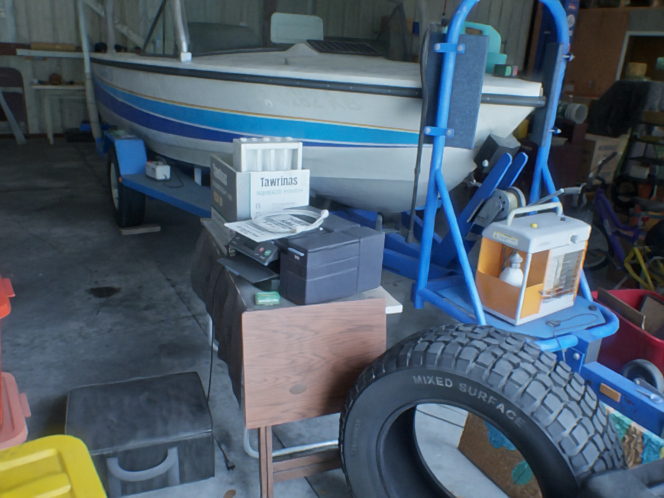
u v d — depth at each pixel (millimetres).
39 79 8040
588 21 10758
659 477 1205
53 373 2620
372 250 1998
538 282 2248
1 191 5451
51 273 3693
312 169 3103
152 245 4306
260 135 3118
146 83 3874
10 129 8065
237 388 2058
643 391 2039
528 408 1333
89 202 5286
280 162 2363
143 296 3454
